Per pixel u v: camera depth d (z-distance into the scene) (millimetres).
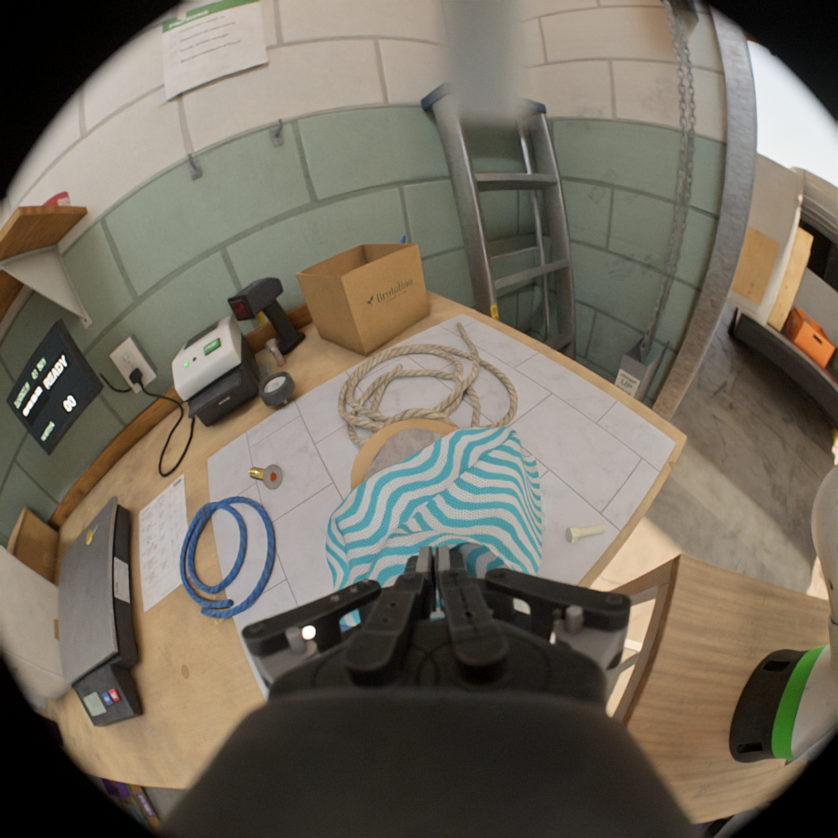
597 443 301
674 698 129
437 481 217
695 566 216
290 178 389
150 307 344
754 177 186
